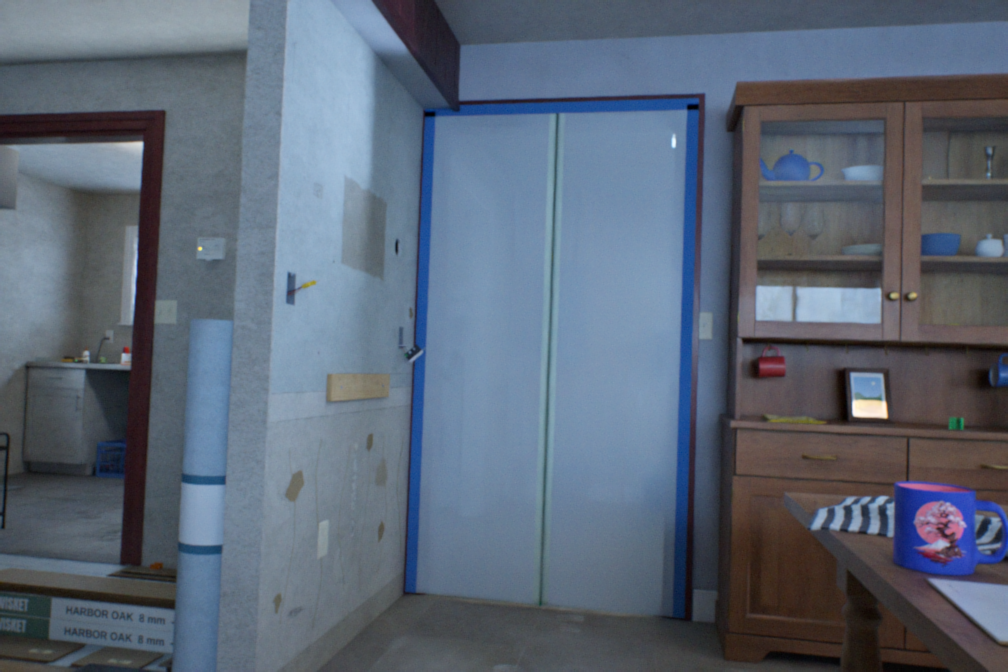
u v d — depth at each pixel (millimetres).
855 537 1142
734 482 2723
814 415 3076
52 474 6280
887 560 1001
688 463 3145
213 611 2165
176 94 3687
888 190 2768
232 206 3606
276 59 2154
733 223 3108
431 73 2966
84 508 4947
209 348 2182
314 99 2343
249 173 2155
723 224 3184
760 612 2695
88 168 5964
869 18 3036
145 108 3715
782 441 2699
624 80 3287
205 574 2160
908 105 2768
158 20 3292
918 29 3075
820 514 1305
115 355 6817
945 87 2726
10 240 6142
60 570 3510
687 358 3164
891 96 2773
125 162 5736
